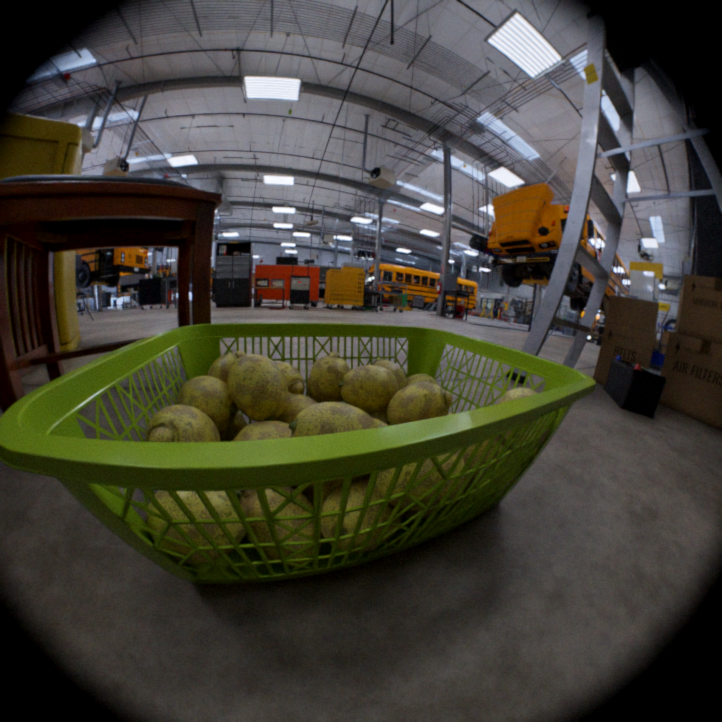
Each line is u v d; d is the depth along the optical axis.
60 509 0.118
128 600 0.081
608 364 0.802
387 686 0.065
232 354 0.322
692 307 0.355
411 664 0.082
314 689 0.062
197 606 0.108
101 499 0.058
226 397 0.249
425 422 0.089
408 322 3.283
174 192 0.362
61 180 0.158
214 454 0.059
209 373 0.305
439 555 0.192
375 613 0.132
